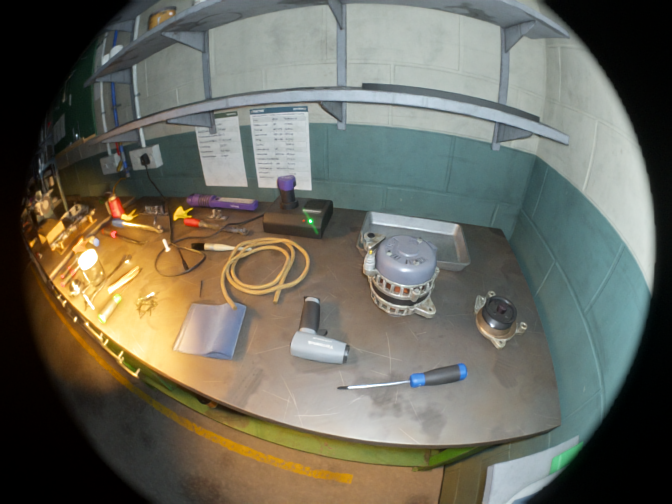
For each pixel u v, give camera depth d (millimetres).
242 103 520
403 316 540
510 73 522
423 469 789
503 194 754
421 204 854
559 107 450
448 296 581
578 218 426
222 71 701
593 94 268
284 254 717
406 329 512
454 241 759
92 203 1134
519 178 705
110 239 789
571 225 457
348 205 919
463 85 595
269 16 566
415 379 393
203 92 755
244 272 655
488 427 316
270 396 393
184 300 566
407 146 752
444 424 339
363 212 903
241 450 920
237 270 661
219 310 536
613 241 286
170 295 576
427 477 796
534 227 660
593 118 305
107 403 904
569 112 406
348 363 453
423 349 470
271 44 629
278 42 622
